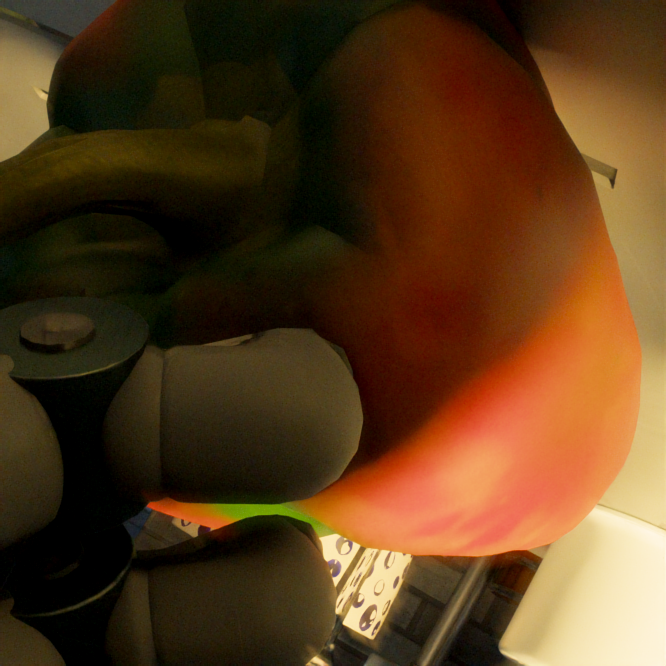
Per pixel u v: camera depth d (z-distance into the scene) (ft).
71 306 0.303
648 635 1.140
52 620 0.280
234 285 0.341
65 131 0.436
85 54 0.434
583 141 0.511
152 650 0.290
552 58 0.461
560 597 1.212
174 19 0.432
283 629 0.292
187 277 0.363
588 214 0.375
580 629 1.171
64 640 0.284
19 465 0.262
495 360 0.344
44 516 0.274
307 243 0.331
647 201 0.530
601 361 0.402
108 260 0.406
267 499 0.290
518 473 0.394
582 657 1.154
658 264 0.587
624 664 1.135
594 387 0.404
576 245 0.364
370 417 0.335
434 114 0.326
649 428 0.861
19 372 0.269
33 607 0.281
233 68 0.411
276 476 0.282
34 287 0.396
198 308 0.345
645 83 0.440
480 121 0.331
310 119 0.369
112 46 0.431
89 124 0.431
